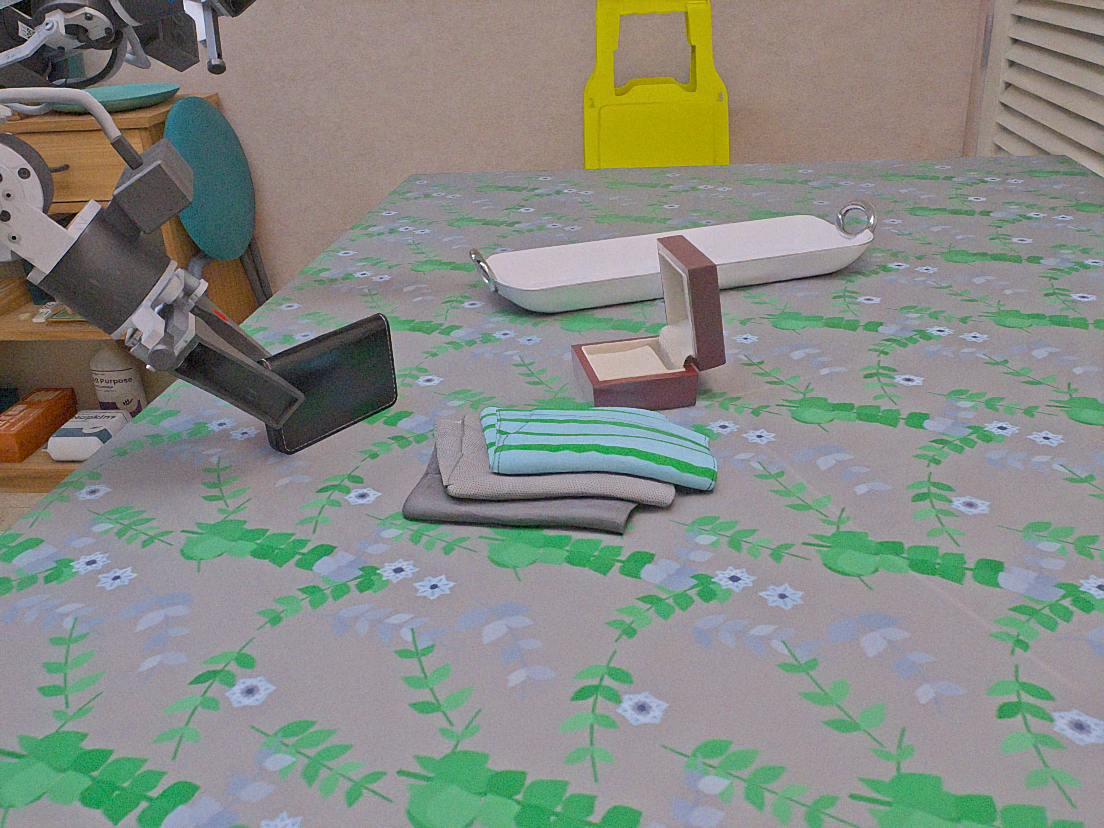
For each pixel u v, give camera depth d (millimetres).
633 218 1109
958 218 1036
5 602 500
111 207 544
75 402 2399
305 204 2175
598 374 655
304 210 2181
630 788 368
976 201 1094
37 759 399
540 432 577
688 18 1697
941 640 434
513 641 450
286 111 2092
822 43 1918
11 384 2441
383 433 651
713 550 507
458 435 610
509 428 588
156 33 786
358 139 2100
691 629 450
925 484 554
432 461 598
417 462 611
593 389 642
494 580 494
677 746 386
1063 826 343
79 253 533
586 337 787
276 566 516
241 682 435
